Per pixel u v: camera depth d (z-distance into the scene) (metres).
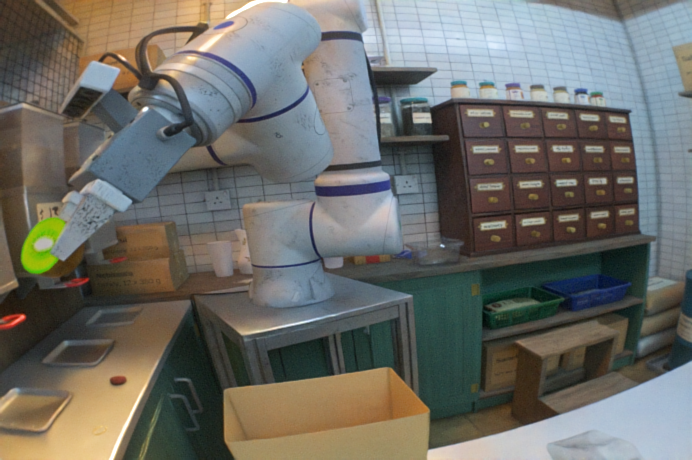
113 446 0.435
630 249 1.743
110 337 0.902
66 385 0.617
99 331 0.946
